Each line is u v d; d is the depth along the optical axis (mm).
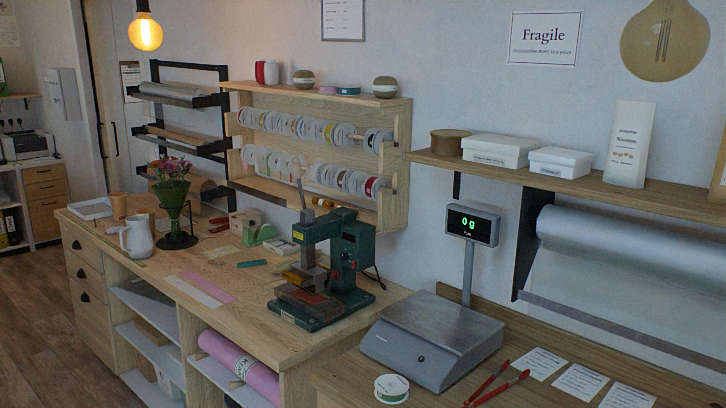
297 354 1637
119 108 4228
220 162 2811
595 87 1415
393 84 1792
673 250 1234
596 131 1437
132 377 2780
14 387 2883
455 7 1657
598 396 1448
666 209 1151
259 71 2251
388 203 1873
